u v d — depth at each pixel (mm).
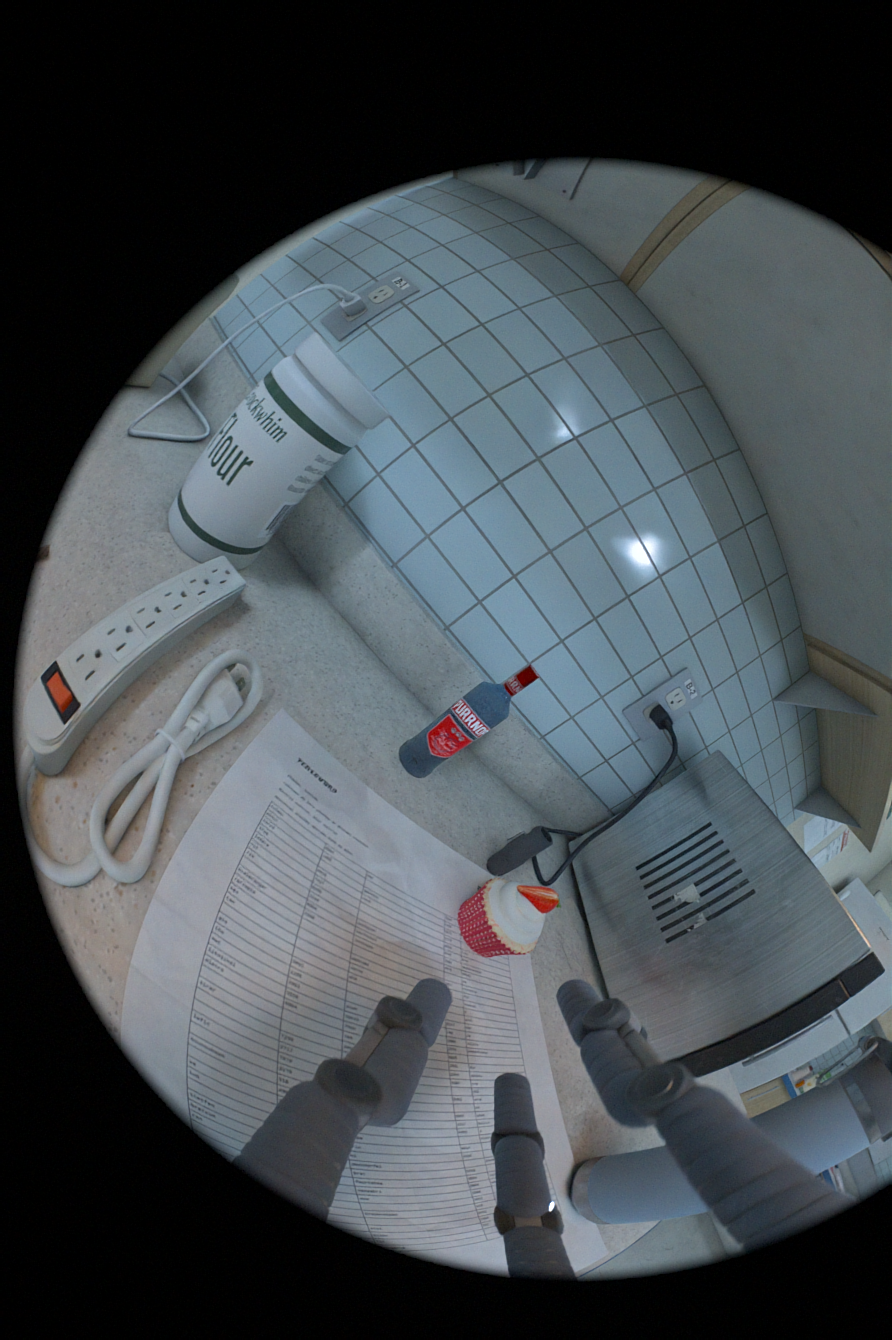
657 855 426
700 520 376
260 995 75
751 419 269
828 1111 60
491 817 401
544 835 333
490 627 399
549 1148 107
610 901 413
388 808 253
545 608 401
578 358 247
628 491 346
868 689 393
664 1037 248
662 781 586
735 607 448
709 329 186
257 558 219
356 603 329
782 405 214
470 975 207
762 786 667
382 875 204
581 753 519
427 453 280
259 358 115
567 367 252
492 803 425
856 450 180
